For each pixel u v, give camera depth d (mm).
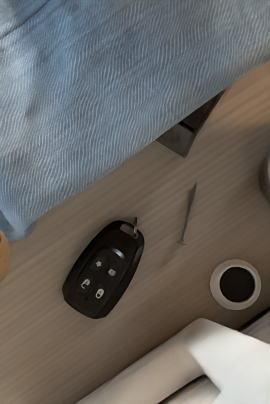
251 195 477
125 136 394
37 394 464
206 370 336
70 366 466
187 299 470
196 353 328
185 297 470
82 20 407
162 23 397
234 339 297
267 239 474
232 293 465
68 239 474
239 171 478
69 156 401
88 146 399
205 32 395
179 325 468
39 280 472
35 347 467
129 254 462
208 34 394
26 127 406
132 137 393
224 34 393
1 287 471
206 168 478
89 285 459
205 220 475
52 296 471
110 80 398
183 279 471
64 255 473
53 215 476
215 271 468
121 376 437
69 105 403
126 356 467
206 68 390
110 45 399
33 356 467
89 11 407
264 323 449
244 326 489
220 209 476
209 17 396
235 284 465
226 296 465
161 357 409
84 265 460
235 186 477
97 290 458
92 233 475
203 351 321
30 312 470
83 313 460
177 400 398
